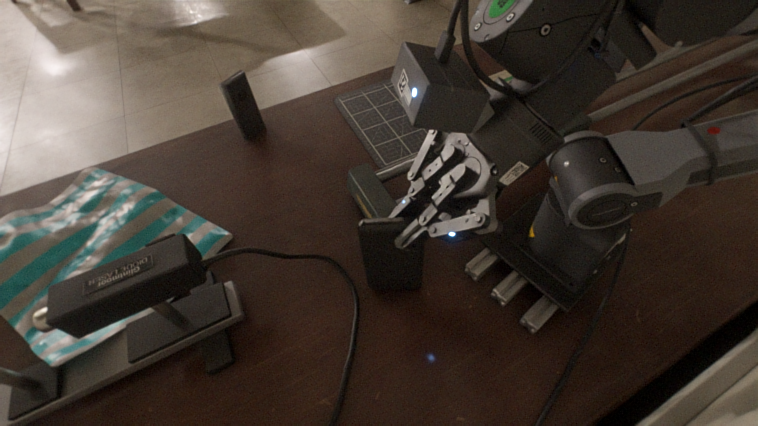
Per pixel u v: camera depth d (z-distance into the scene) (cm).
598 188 32.8
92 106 225.7
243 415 38.2
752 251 47.4
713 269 46.1
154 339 40.1
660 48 79.5
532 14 21.4
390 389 39.1
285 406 38.5
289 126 68.4
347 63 243.7
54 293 32.1
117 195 57.3
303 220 54.1
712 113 65.0
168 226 54.2
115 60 261.2
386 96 72.5
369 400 38.5
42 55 271.2
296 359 41.5
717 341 60.7
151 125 210.6
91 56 266.6
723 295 43.9
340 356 41.5
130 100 227.9
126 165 63.6
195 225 53.9
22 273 48.5
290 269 49.0
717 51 77.6
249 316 45.0
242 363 41.5
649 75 73.3
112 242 50.9
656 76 73.0
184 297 47.1
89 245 51.3
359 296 46.0
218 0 320.7
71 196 59.0
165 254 34.1
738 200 52.7
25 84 246.1
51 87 242.1
